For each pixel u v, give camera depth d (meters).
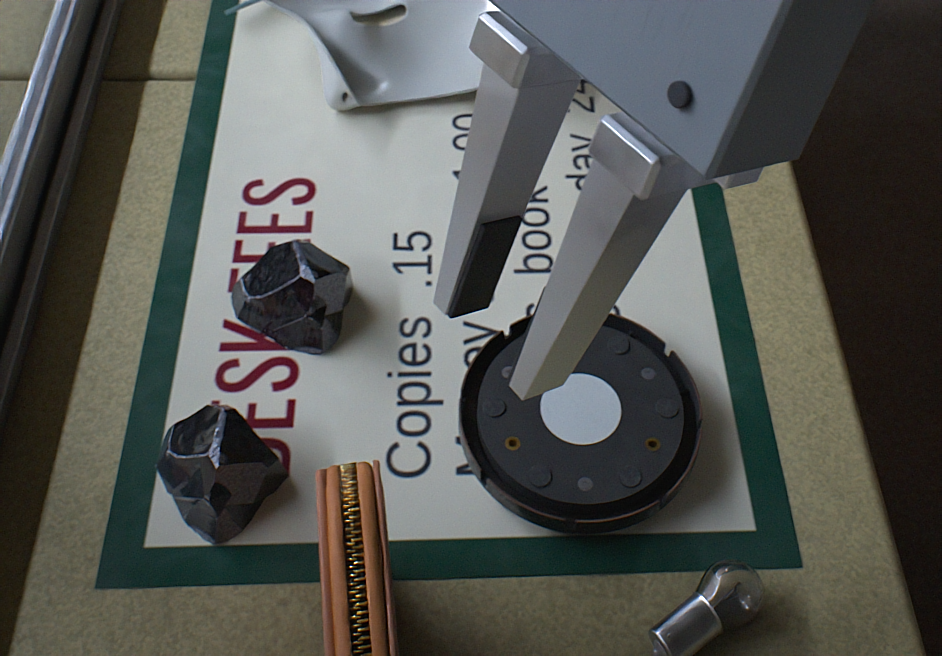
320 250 0.565
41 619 0.470
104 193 0.620
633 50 0.300
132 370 0.549
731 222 0.627
